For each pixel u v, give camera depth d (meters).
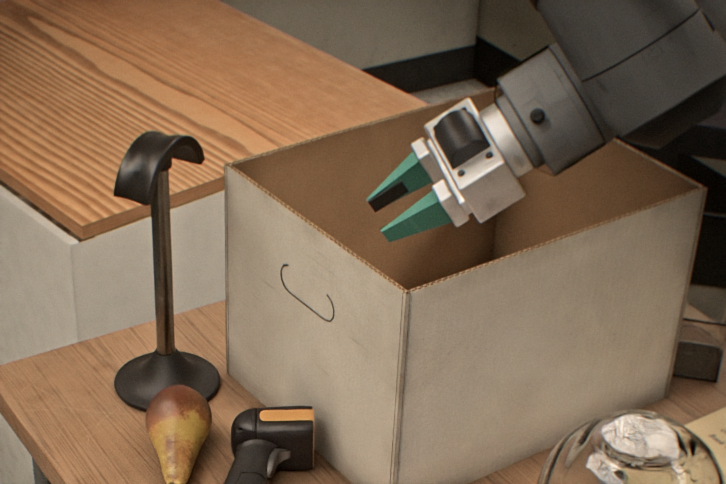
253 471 1.522
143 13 2.562
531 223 1.788
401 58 4.118
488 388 1.509
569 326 1.530
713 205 3.580
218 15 2.555
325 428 1.580
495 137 1.169
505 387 1.524
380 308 1.416
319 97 2.298
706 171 3.566
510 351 1.498
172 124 2.222
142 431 1.640
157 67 2.384
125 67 2.384
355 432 1.531
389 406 1.461
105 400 1.685
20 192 2.094
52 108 2.266
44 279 2.089
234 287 1.644
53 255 2.038
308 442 1.551
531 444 1.599
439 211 1.191
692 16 1.045
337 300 1.475
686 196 1.528
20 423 1.657
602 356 1.588
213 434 1.636
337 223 1.699
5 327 2.260
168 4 2.595
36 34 2.491
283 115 2.247
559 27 1.064
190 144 1.549
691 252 1.582
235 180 1.564
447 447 1.522
